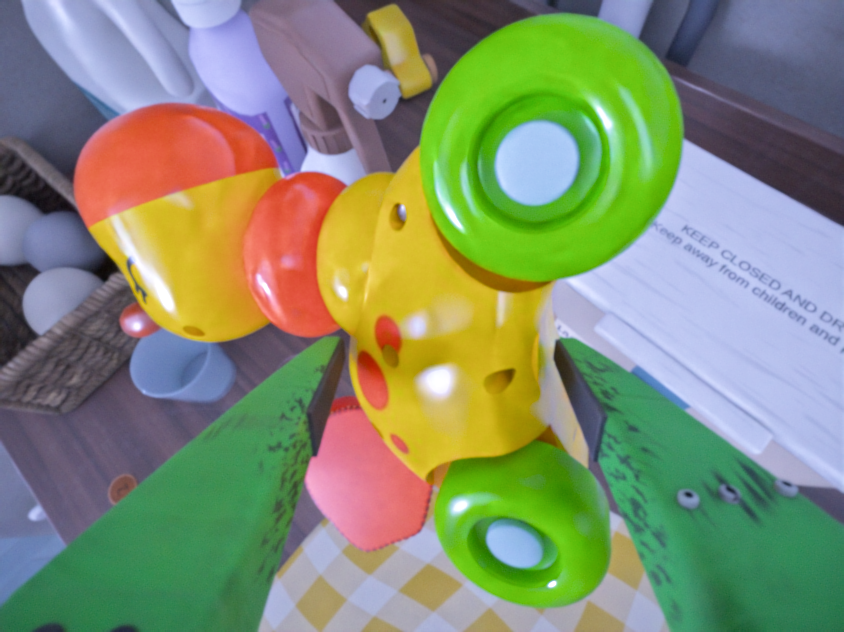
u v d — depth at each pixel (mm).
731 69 483
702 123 450
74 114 514
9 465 755
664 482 70
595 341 312
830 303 253
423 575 337
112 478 388
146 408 411
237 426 85
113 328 393
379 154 247
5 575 1082
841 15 394
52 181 414
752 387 238
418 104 533
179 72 376
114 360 414
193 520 64
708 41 479
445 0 566
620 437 81
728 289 261
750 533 60
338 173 278
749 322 252
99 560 58
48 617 52
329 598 337
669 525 64
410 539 348
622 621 316
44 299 382
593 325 297
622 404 90
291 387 98
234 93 309
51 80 479
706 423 278
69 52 377
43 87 477
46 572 57
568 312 311
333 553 349
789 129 401
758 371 241
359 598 335
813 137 395
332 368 109
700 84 430
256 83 308
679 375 245
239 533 62
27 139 495
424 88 519
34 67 462
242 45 300
